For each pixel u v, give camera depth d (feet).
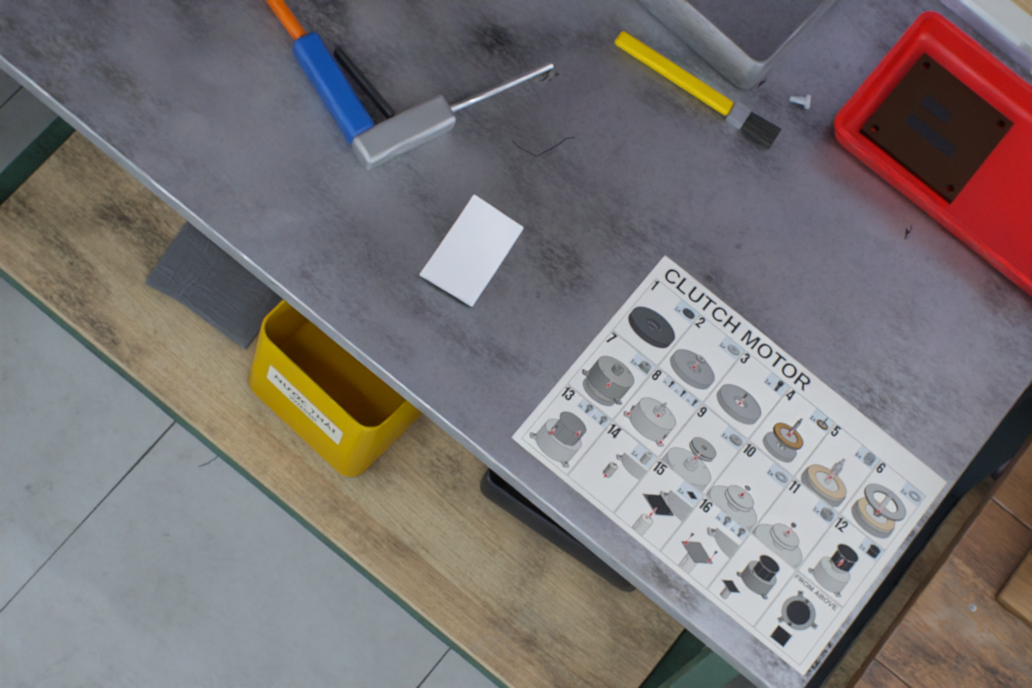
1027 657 6.295
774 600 6.211
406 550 8.113
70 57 6.340
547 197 6.472
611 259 6.447
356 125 6.354
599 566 8.122
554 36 6.639
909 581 8.533
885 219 6.648
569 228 6.453
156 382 8.141
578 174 6.512
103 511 8.627
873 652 6.291
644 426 6.302
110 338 8.162
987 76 6.818
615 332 6.376
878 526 6.336
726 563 6.219
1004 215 6.709
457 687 8.661
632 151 6.567
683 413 6.336
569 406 6.281
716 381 6.385
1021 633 6.314
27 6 6.365
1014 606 6.297
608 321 6.385
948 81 6.793
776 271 6.530
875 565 6.297
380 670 8.628
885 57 6.706
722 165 6.606
